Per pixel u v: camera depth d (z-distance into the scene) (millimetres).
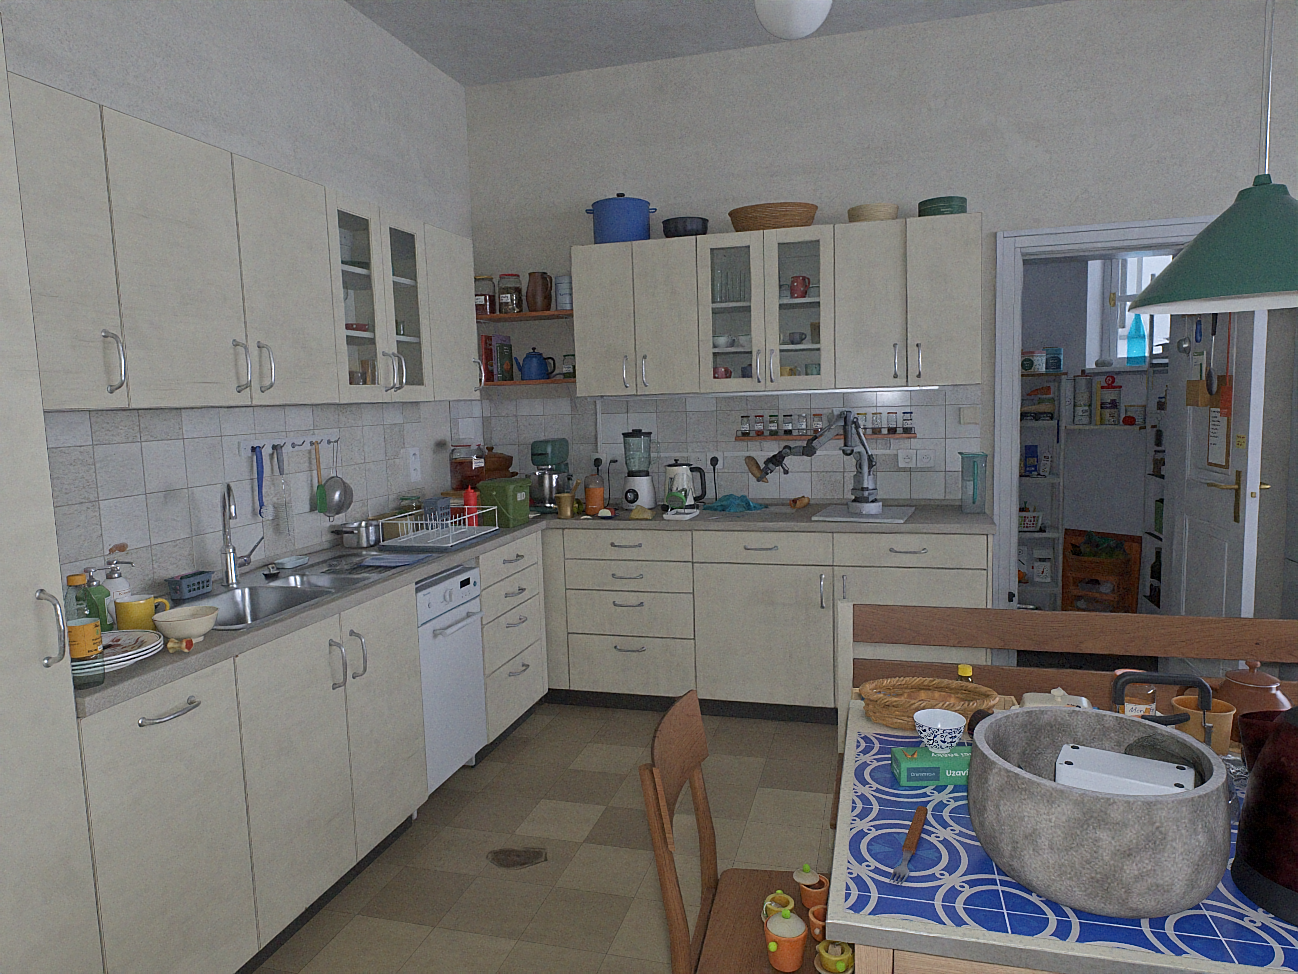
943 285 3442
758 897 1624
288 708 2160
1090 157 3556
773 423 3972
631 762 3294
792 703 3571
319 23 3170
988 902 1098
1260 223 1139
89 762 1619
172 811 1807
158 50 2465
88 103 1879
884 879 1157
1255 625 2045
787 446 3666
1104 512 4706
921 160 3734
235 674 1987
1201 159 3450
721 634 3621
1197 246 1194
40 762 1525
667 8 3466
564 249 4224
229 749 1965
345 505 3308
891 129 3753
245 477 2789
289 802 2163
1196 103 3433
